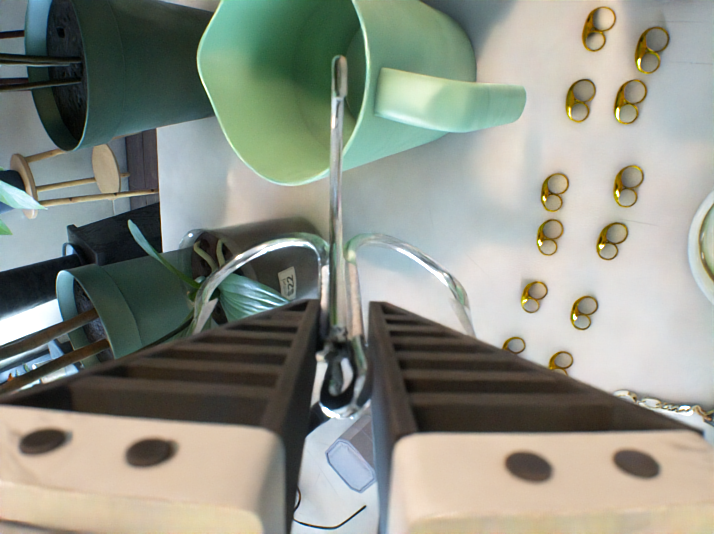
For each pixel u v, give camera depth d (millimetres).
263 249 159
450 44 264
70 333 538
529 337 338
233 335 78
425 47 234
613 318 294
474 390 62
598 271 292
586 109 267
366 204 398
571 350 320
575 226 293
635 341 289
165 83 382
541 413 54
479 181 326
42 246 2004
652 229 264
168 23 376
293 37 288
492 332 357
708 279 236
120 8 342
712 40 216
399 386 58
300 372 63
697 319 261
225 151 499
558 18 261
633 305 284
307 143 300
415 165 355
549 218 303
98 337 514
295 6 266
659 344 280
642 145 254
